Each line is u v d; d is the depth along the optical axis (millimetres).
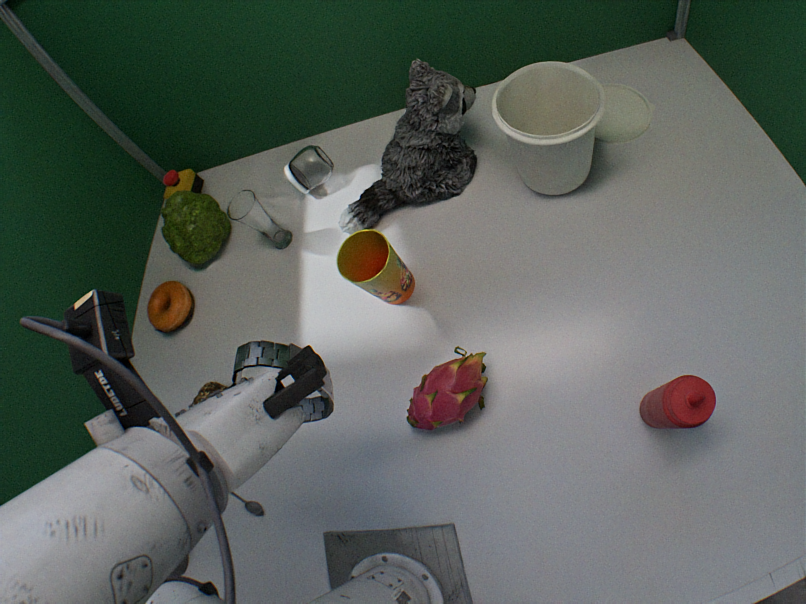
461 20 747
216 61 675
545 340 521
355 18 692
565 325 530
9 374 309
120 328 168
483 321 554
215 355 560
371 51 751
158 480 118
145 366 549
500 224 655
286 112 806
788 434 365
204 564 321
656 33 873
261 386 223
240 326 593
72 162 575
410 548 344
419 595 282
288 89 766
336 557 336
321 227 707
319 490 412
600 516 357
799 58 535
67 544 60
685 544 311
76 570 55
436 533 356
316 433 468
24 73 483
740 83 712
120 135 713
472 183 718
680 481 365
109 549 72
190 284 661
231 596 91
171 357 560
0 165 406
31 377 344
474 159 712
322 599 214
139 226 720
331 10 668
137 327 605
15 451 259
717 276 529
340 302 604
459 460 430
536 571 322
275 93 764
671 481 368
